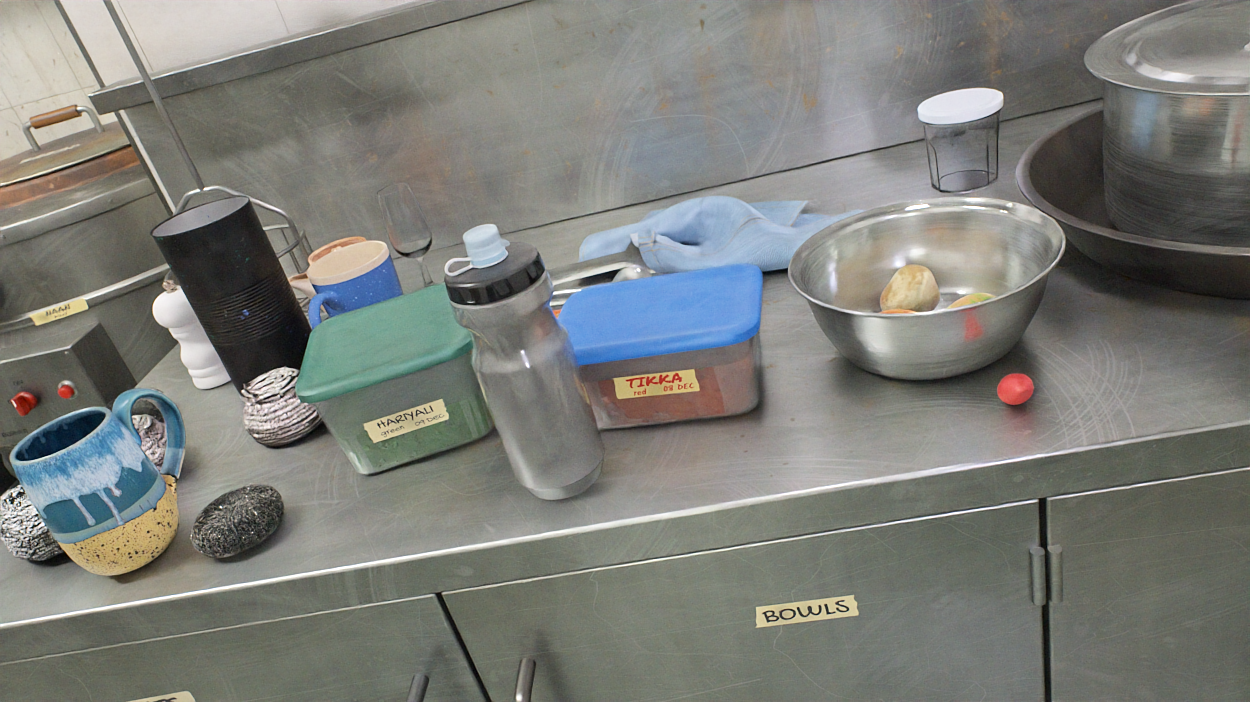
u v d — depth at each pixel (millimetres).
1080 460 596
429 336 763
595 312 757
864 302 801
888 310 710
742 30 1092
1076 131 907
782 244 911
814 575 669
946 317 632
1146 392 622
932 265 796
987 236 760
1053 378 661
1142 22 824
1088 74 1100
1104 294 739
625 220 1170
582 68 1124
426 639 724
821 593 678
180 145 1033
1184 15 818
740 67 1115
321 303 903
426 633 721
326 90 1154
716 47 1104
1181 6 835
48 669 764
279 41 1092
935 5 1068
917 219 788
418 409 755
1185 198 705
